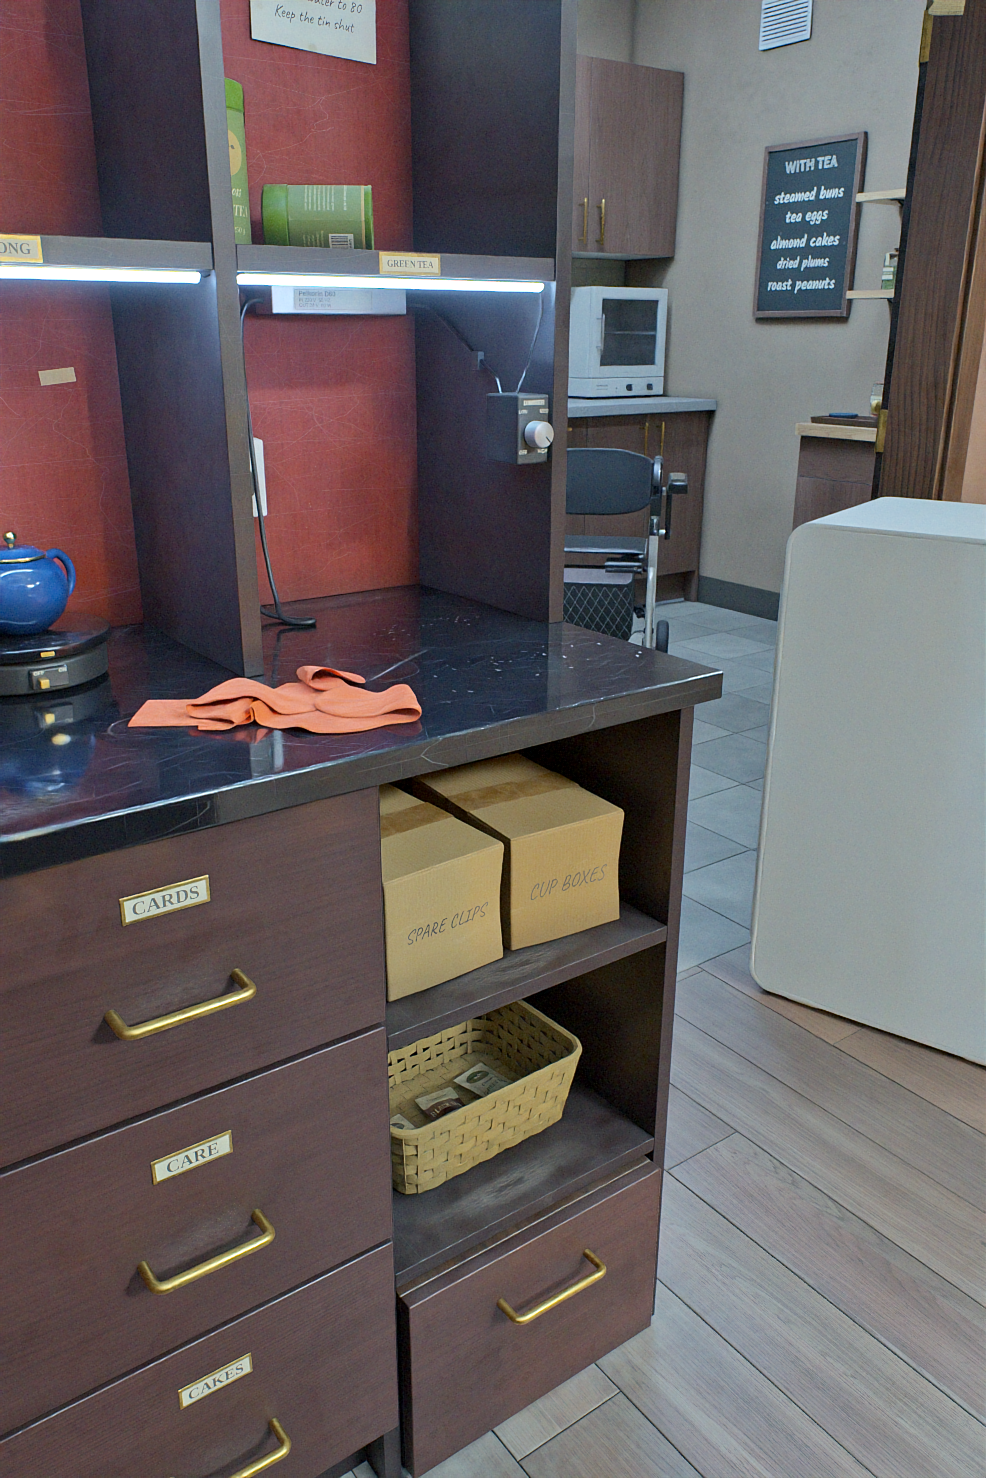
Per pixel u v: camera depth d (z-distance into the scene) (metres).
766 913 2.071
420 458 1.449
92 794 0.821
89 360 1.192
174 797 0.816
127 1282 0.921
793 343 4.520
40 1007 0.812
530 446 1.225
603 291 4.722
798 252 4.391
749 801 3.003
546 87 1.135
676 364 5.043
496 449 1.247
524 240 1.206
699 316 4.883
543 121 1.148
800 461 4.097
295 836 0.899
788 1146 1.731
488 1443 1.268
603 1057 1.381
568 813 1.197
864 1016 2.010
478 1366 1.224
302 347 1.325
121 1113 0.875
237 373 1.009
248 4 1.188
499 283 1.148
